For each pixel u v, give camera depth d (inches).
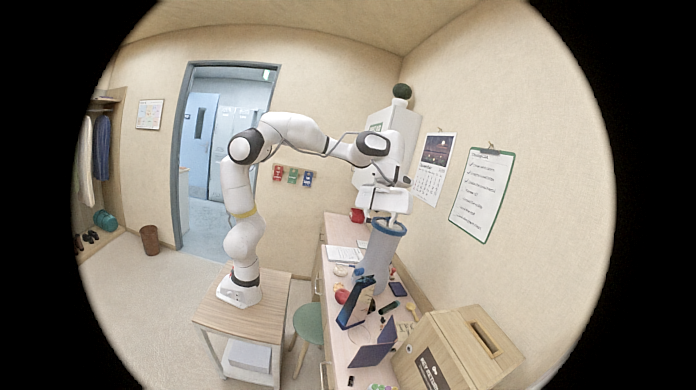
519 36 12.27
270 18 40.39
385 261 29.07
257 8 34.09
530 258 13.17
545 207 12.39
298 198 66.08
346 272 34.53
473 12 19.80
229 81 113.11
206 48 42.68
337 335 21.31
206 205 114.79
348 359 17.94
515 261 15.01
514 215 16.40
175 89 45.10
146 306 33.50
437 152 33.50
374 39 47.81
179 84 44.90
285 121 20.63
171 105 46.75
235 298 27.07
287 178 63.34
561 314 7.46
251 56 47.80
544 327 8.67
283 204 65.92
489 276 18.06
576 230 8.37
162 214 58.47
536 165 13.80
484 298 17.70
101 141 34.18
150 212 56.93
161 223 59.44
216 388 24.33
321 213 69.07
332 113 58.81
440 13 26.26
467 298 20.36
